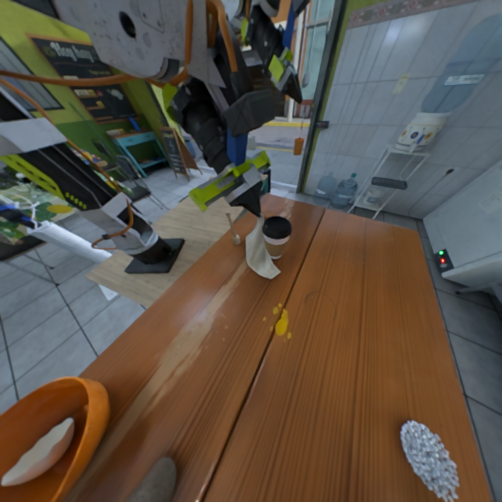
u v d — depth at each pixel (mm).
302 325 226
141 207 2265
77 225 2010
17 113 167
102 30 110
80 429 162
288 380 183
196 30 114
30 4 99
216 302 258
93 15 105
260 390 179
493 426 683
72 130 2272
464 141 1176
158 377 192
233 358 202
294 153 3708
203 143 179
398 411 162
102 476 143
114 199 263
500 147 1112
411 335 210
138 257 347
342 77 1262
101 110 2433
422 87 1097
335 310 238
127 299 1216
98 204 236
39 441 149
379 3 956
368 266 293
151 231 369
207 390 181
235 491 134
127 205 287
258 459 145
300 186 2245
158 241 369
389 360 192
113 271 391
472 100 1033
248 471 141
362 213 1876
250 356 202
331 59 1220
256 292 267
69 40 1961
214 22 118
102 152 2397
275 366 193
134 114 2800
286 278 284
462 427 152
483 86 977
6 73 153
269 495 132
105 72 2320
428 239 1511
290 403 170
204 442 154
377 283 267
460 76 855
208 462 145
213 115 168
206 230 491
